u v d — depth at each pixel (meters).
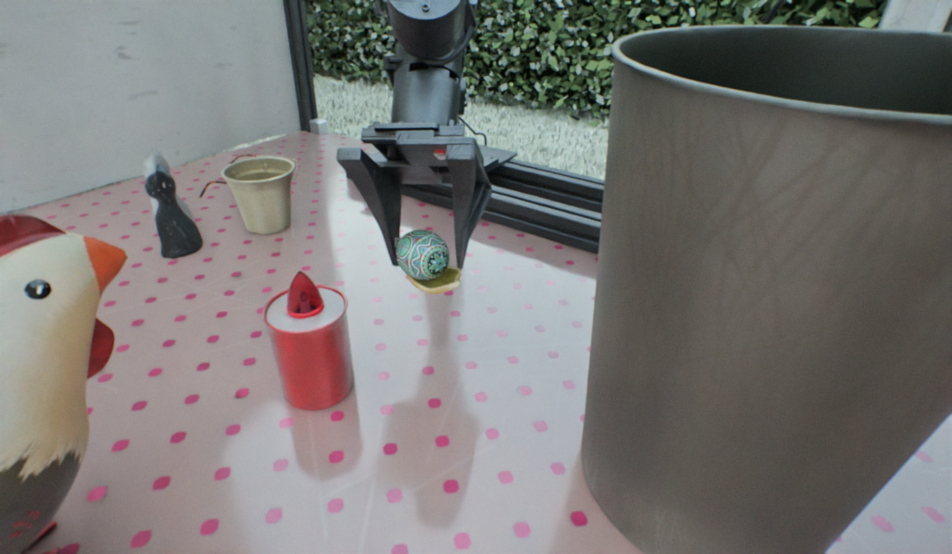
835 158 0.142
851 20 2.953
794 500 0.239
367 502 0.353
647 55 0.290
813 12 3.232
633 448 0.279
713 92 0.154
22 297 0.237
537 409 0.431
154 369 0.462
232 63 0.962
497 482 0.369
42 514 0.264
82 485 0.360
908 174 0.137
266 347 0.492
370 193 0.414
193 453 0.384
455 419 0.420
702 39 0.323
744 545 0.271
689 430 0.237
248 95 1.008
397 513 0.346
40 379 0.247
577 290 0.591
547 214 0.682
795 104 0.139
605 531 0.338
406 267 0.427
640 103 0.191
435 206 0.786
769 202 0.159
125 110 0.823
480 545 0.328
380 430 0.408
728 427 0.222
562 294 0.584
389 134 0.384
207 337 0.503
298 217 0.743
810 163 0.146
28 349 0.241
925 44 0.304
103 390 0.438
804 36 0.334
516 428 0.413
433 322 0.533
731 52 0.336
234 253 0.648
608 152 0.242
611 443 0.302
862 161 0.140
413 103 0.401
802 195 0.152
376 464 0.380
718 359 0.204
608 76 3.792
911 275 0.155
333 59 5.221
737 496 0.246
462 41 0.405
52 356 0.250
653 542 0.309
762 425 0.212
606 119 3.835
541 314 0.549
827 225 0.153
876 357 0.177
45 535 0.329
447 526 0.339
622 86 0.207
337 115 3.800
